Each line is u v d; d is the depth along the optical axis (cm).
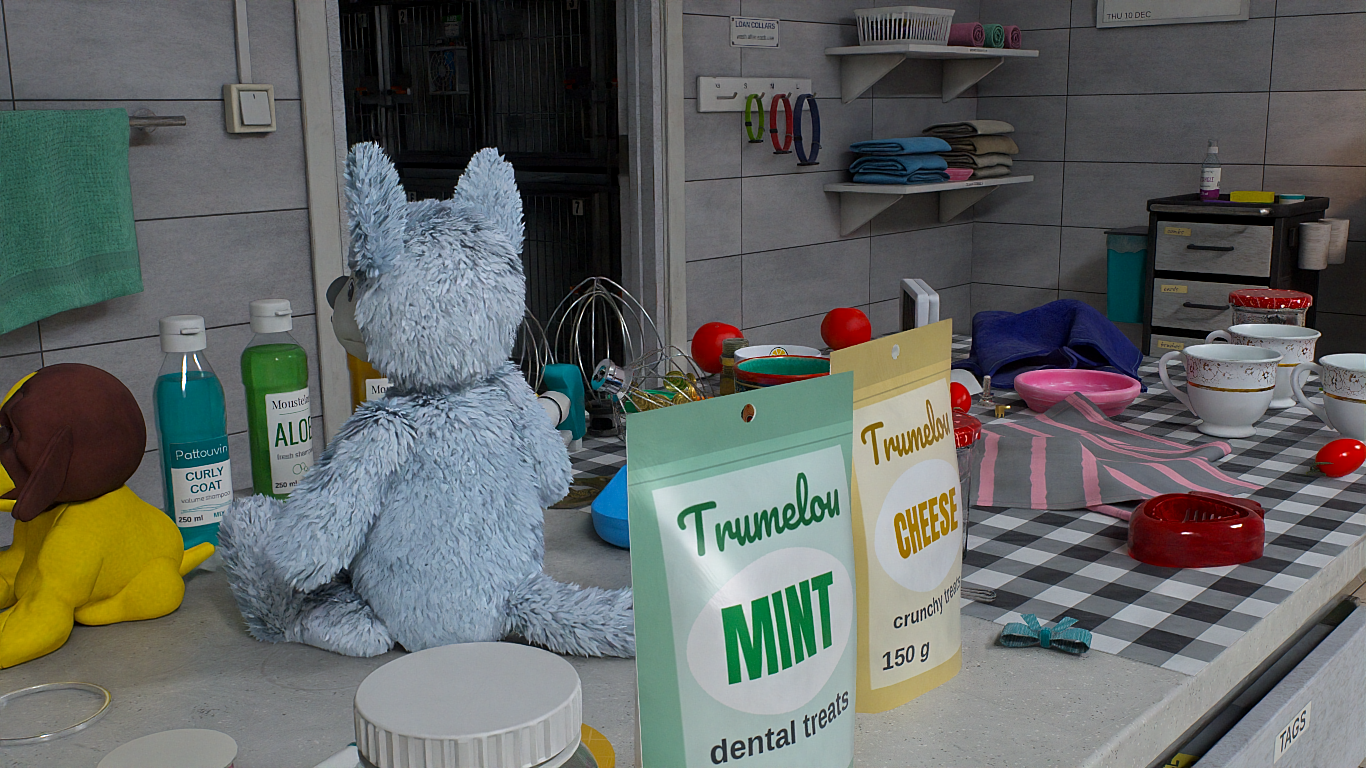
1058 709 68.5
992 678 72.3
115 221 211.4
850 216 375.1
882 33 359.5
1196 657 74.5
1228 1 369.0
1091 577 87.4
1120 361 150.1
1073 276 414.0
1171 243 344.7
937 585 70.4
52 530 78.5
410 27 517.5
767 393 56.5
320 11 244.1
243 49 233.7
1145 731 67.8
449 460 73.2
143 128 222.5
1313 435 123.9
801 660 56.5
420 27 494.4
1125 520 99.3
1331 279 363.8
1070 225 411.9
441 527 73.0
